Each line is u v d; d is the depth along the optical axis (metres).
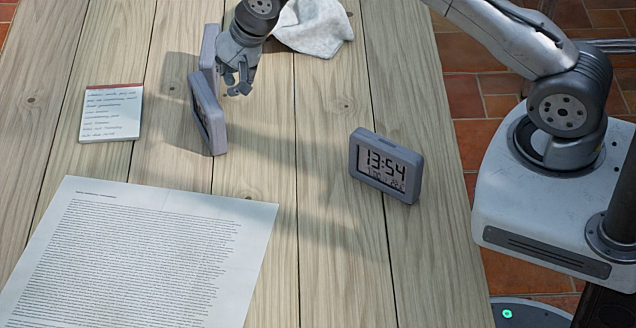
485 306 1.306
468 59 2.924
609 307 1.319
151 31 1.785
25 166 1.510
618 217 1.103
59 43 1.753
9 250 1.379
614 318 1.331
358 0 1.861
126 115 1.589
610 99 2.783
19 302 1.309
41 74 1.685
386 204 1.450
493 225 1.200
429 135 1.567
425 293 1.323
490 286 2.264
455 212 1.438
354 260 1.367
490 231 1.208
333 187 1.477
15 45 1.748
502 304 1.933
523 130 1.305
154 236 1.400
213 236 1.400
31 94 1.643
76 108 1.616
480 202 1.206
